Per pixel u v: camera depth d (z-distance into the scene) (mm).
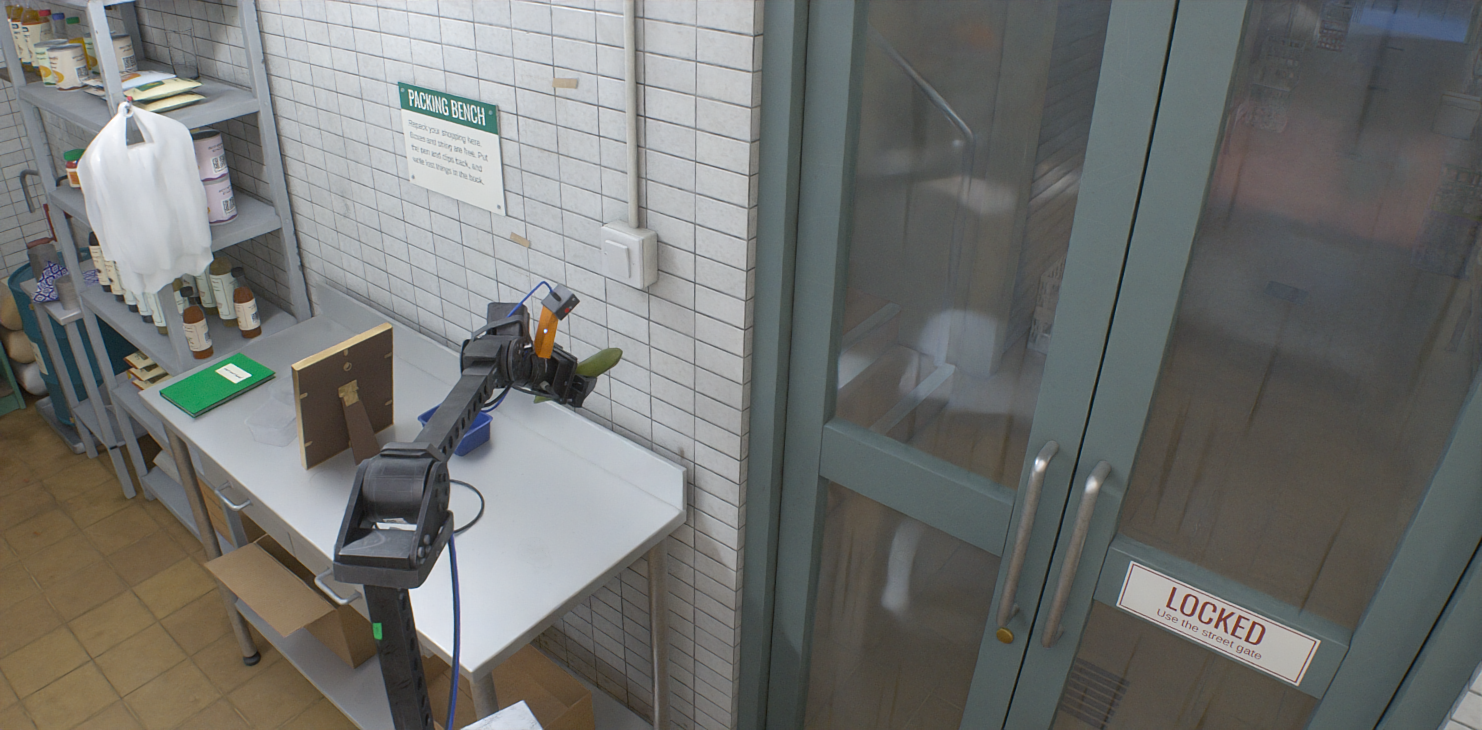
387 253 2080
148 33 2503
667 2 1328
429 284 2015
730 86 1317
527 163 1657
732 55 1294
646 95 1422
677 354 1601
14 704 2251
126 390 2783
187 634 2500
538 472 1797
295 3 1947
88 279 2875
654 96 1412
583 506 1712
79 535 2833
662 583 1774
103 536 2835
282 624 1983
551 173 1627
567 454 1849
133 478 3101
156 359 2319
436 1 1646
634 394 1714
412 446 987
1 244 3502
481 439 1858
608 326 1687
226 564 2142
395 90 1828
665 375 1641
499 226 1778
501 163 1697
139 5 2478
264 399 1995
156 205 1947
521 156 1660
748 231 1401
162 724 2232
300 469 1784
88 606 2569
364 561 874
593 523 1672
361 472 937
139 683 2339
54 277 2831
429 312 2059
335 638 2139
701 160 1404
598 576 1558
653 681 1914
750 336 1501
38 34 2772
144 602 2597
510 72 1594
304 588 2102
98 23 1786
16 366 3499
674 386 1637
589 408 1817
